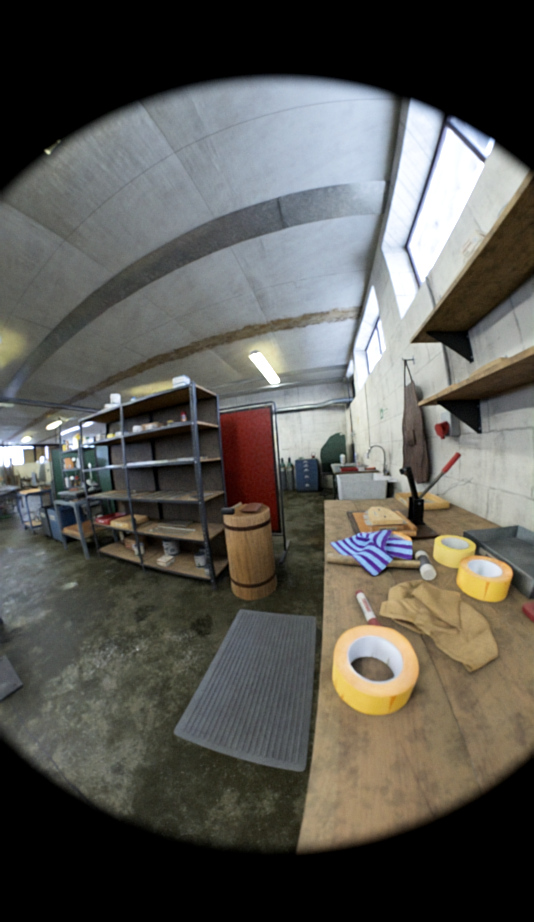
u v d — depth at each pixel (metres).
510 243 0.224
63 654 0.737
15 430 5.347
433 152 0.390
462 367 0.757
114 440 1.922
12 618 0.832
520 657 0.150
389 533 0.595
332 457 4.449
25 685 0.438
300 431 5.937
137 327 2.240
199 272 1.589
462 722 0.112
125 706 0.564
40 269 0.916
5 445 7.268
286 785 0.318
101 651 0.849
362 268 1.629
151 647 0.963
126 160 0.451
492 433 0.627
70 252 0.927
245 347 3.282
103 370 3.160
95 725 0.423
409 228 1.008
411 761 0.092
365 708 0.164
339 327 2.791
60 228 0.690
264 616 1.275
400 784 0.072
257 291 1.987
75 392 3.793
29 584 1.297
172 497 1.727
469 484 0.796
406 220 0.943
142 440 2.190
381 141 0.449
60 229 0.697
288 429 6.023
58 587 1.376
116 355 2.809
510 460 0.540
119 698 0.596
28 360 2.063
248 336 2.951
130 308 1.866
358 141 0.479
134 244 1.101
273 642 1.047
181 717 0.571
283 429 6.062
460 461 0.864
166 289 1.728
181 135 0.408
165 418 2.071
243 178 0.761
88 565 1.867
